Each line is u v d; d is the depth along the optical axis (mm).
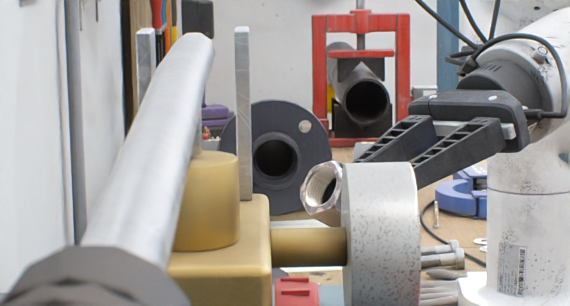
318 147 1930
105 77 2477
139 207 271
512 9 1084
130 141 338
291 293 465
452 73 3782
